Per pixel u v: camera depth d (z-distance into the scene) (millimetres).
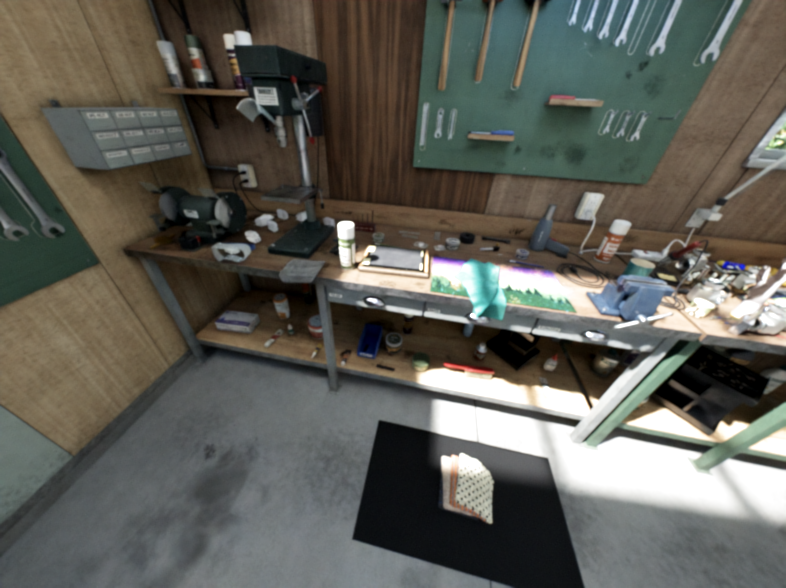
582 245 1308
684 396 1379
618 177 1225
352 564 1013
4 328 928
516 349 1492
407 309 1121
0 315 915
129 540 1047
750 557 1067
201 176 1611
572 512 1167
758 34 925
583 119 1136
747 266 1291
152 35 1249
